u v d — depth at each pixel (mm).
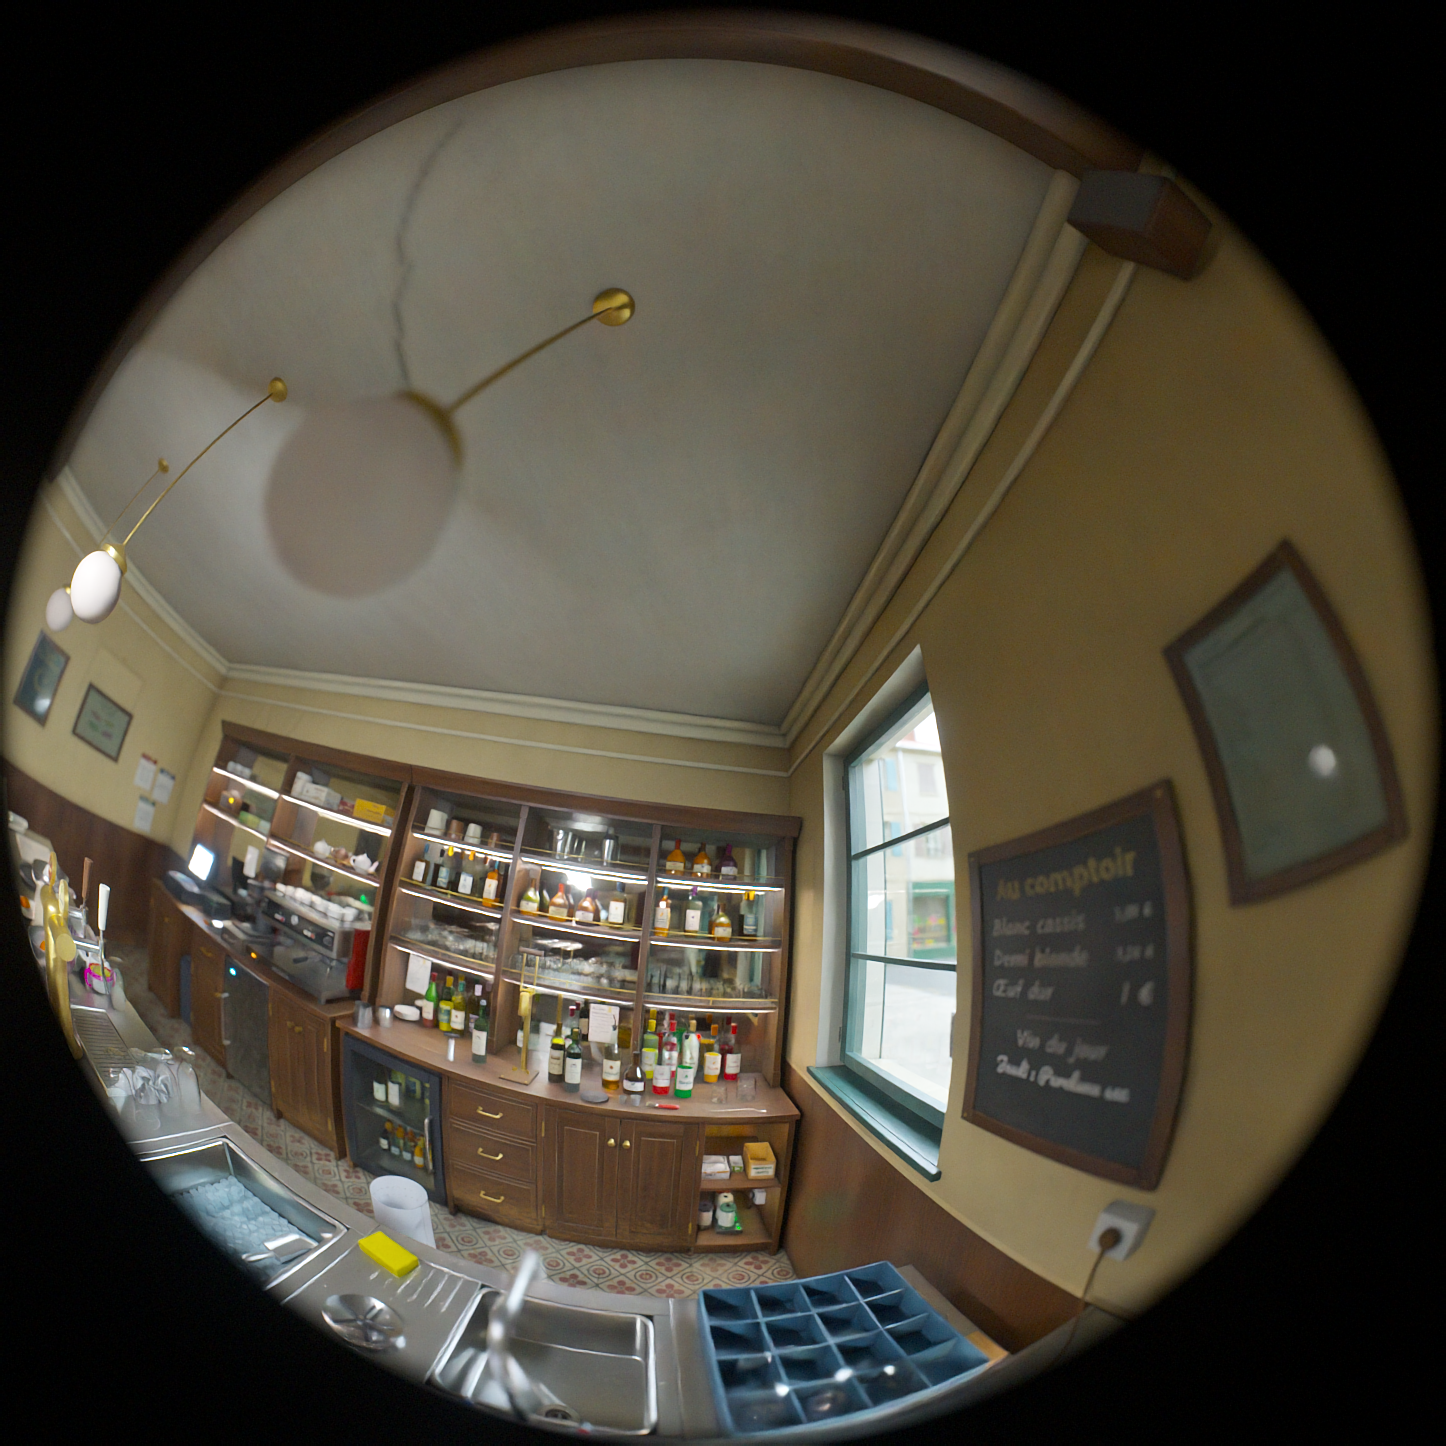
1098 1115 258
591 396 878
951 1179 458
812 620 1695
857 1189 728
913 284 523
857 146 222
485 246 427
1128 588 435
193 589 1249
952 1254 298
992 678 810
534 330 678
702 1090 1467
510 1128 1062
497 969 1625
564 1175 996
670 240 492
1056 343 442
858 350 717
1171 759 356
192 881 1236
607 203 388
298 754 1849
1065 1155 260
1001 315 501
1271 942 133
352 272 336
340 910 1496
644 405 911
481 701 2453
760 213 423
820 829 1849
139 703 1104
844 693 1765
